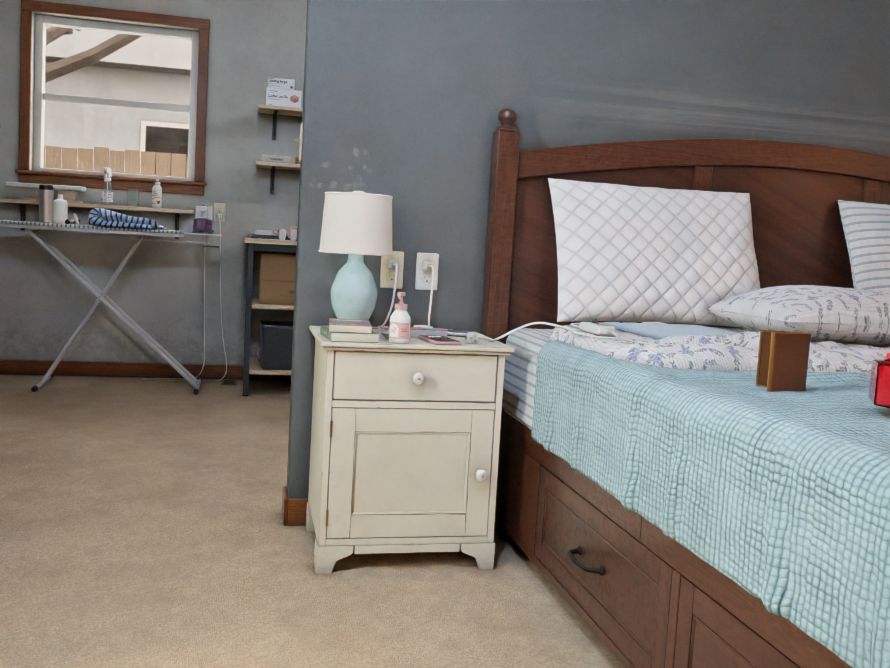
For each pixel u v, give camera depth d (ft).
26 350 16.900
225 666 6.007
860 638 3.627
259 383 17.457
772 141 9.532
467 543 8.028
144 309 17.295
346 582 7.597
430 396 7.828
